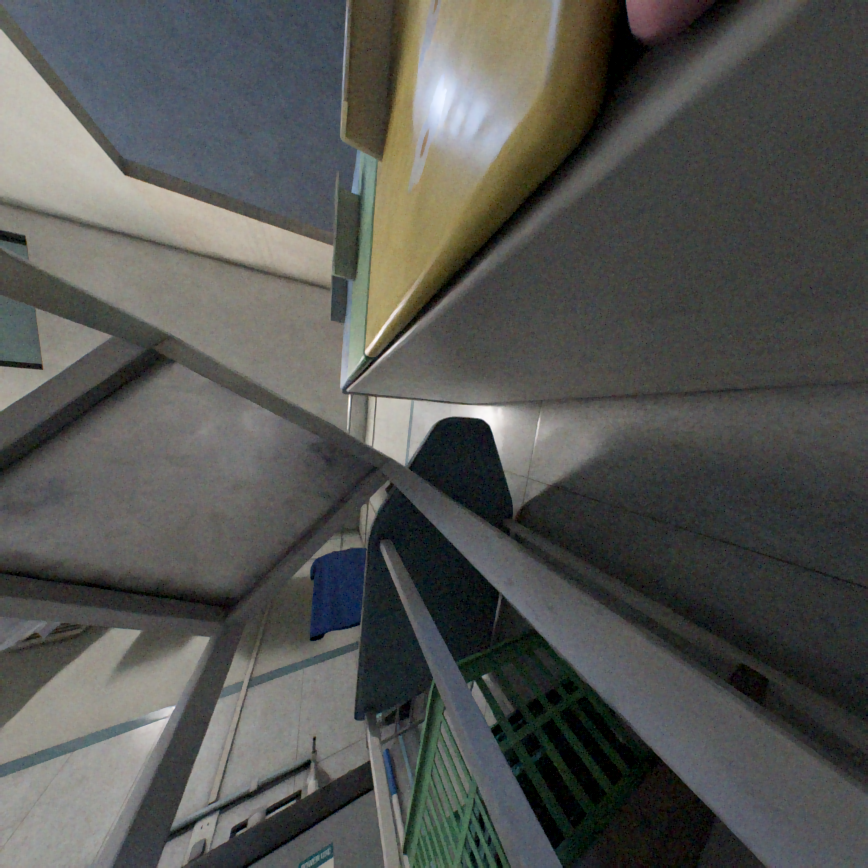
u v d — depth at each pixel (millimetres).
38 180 1299
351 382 417
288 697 1128
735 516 269
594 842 126
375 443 2146
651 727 65
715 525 282
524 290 92
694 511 299
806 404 232
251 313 2063
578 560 387
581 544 425
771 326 110
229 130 1811
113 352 230
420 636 241
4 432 212
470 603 545
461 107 68
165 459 284
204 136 1763
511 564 123
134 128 1623
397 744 988
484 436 473
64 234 1582
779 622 241
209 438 297
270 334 2146
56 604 246
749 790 52
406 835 295
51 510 253
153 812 170
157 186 1295
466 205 64
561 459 467
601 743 225
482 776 147
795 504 235
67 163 1196
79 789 829
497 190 56
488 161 55
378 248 177
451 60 75
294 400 2321
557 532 469
